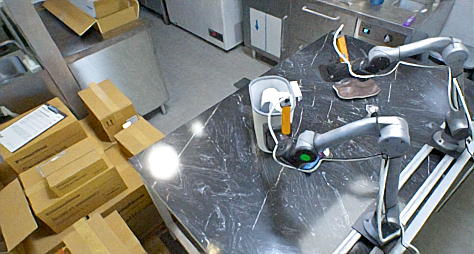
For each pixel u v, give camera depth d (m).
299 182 1.216
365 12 2.050
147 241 1.802
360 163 1.258
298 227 1.083
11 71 2.040
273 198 1.173
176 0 3.639
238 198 1.185
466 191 2.035
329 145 0.799
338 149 1.320
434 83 1.581
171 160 1.347
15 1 1.527
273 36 2.837
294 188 1.198
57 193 1.336
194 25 3.642
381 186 0.742
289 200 1.162
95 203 1.503
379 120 0.726
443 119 1.397
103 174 1.441
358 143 1.335
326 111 1.494
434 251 1.779
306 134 0.853
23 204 1.374
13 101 1.816
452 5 2.220
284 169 1.266
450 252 1.768
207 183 1.246
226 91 2.994
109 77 2.207
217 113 1.544
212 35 3.460
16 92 1.803
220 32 3.314
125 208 1.619
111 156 1.775
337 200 1.146
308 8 2.373
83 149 1.440
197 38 3.793
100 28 2.100
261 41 3.003
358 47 1.876
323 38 1.983
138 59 2.300
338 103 1.528
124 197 1.570
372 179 1.200
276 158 0.902
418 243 1.818
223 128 1.465
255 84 1.308
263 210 1.140
